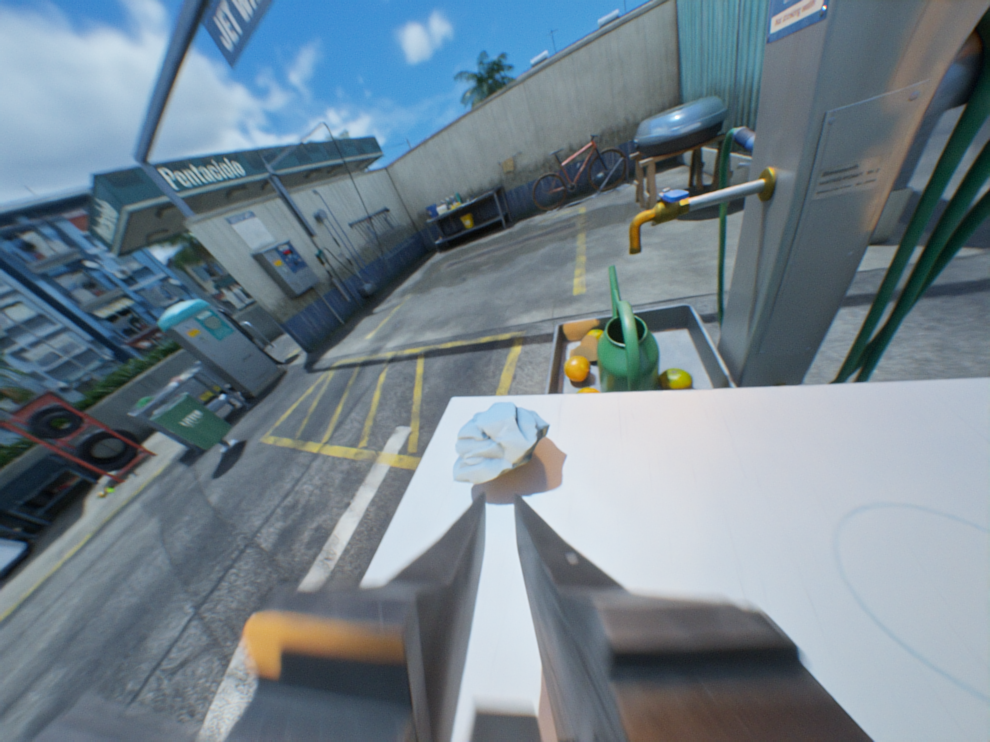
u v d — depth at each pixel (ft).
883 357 2.841
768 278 1.360
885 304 1.137
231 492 6.583
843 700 0.228
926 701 0.208
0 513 10.521
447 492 0.645
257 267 11.758
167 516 6.984
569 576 0.191
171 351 18.072
